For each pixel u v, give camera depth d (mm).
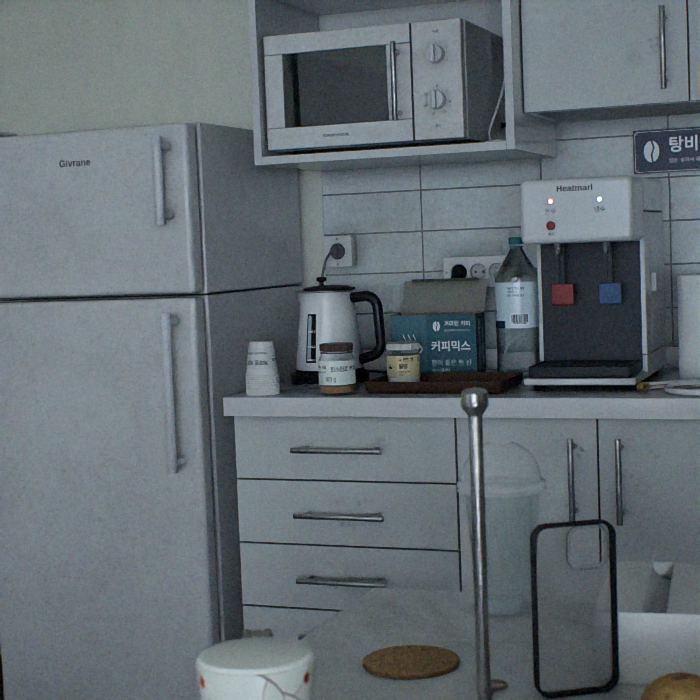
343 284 3527
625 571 1515
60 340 3104
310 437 2970
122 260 3031
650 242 2980
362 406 2876
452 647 1500
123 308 3040
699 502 2689
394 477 2910
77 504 3125
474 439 1165
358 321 3521
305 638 1557
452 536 2875
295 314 3486
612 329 2945
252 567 3046
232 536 3139
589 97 2947
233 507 3145
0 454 3188
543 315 2995
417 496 2895
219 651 1034
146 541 3069
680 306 2889
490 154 3091
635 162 3236
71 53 3751
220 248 3097
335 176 3510
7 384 3165
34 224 3103
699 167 3185
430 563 2897
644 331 2924
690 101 2893
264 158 3139
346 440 2941
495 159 3295
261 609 3047
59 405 3120
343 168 3423
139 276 3019
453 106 2993
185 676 3063
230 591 3126
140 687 3106
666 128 3209
